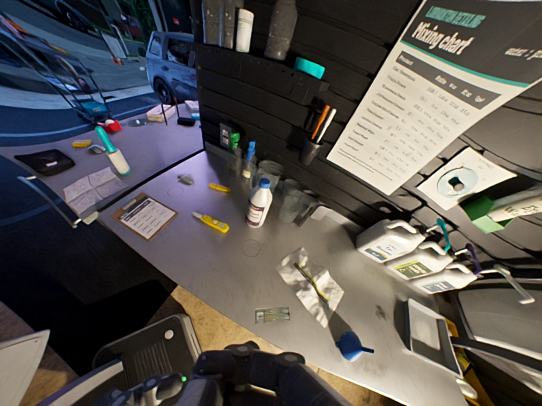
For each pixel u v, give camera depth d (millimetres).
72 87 1581
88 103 1833
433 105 277
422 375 392
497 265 392
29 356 193
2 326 668
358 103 381
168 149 744
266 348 1013
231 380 87
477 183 324
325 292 493
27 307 716
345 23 252
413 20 210
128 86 3236
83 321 761
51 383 606
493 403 597
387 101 328
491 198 334
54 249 917
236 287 435
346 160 504
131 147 683
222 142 662
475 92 230
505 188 303
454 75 228
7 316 687
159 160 679
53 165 465
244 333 1036
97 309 827
